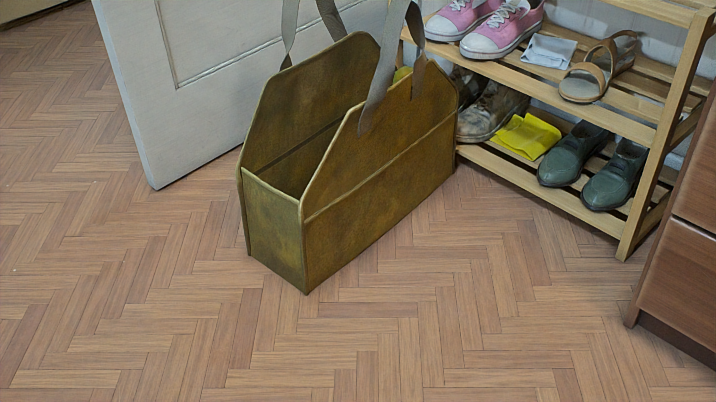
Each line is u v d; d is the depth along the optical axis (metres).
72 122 1.861
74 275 1.412
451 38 1.514
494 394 1.165
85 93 1.979
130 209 1.570
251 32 1.616
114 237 1.498
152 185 1.610
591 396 1.156
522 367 1.205
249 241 1.416
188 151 1.624
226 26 1.552
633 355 1.218
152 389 1.192
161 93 1.489
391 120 1.304
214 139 1.669
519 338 1.254
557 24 1.605
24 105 1.936
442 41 1.515
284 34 1.275
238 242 1.474
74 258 1.450
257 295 1.355
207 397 1.176
